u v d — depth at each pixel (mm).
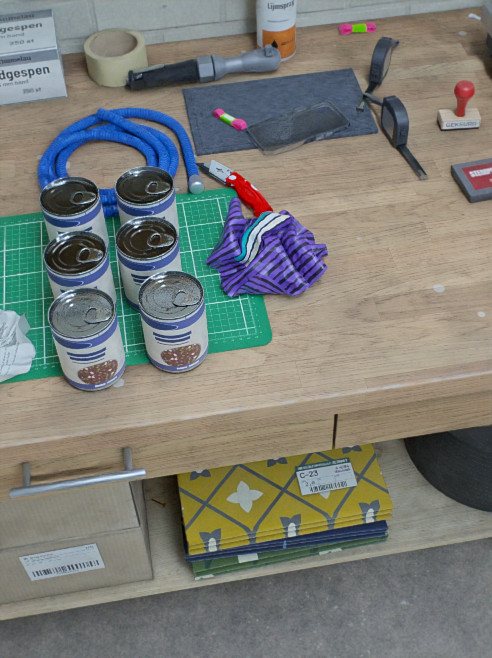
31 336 1109
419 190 1274
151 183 1150
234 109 1406
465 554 1855
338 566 1845
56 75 1413
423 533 1669
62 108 1426
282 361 1076
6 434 1017
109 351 1013
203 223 1236
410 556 1855
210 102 1420
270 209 1240
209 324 1114
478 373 1058
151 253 1065
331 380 1055
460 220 1230
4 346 1089
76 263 1058
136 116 1396
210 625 1770
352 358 1076
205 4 1508
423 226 1224
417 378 1054
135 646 1746
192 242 1212
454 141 1345
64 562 1516
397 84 1445
